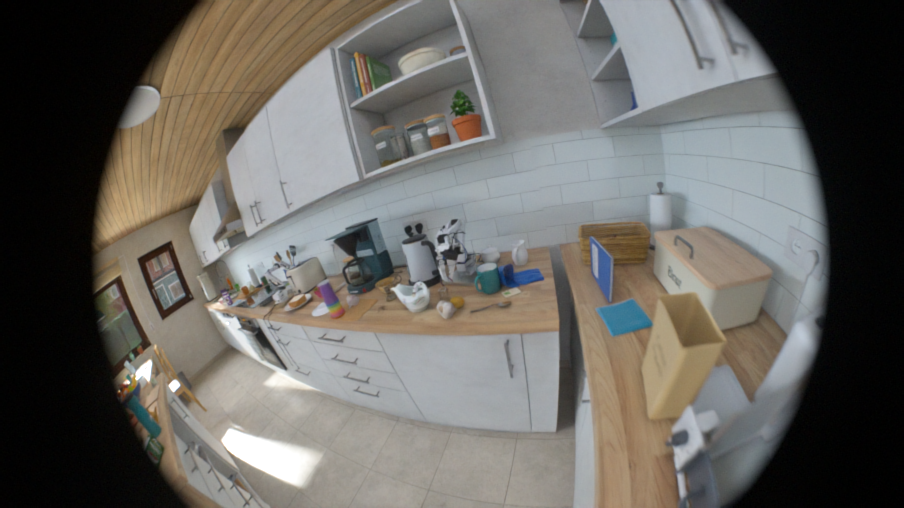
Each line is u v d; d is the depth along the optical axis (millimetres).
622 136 840
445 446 1106
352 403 1527
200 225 1816
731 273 307
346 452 1101
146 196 931
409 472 962
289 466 937
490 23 767
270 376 1925
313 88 804
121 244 872
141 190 784
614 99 765
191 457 283
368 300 1068
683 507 79
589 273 807
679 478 140
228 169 1317
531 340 725
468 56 650
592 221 1049
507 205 1136
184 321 1926
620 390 357
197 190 1880
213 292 2384
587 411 613
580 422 743
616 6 290
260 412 1409
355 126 889
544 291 785
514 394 861
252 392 1668
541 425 919
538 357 746
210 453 553
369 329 869
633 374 376
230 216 1298
